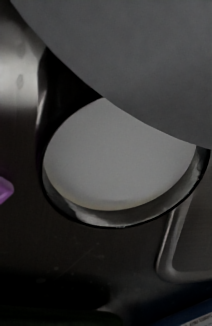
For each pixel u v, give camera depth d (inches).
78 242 16.35
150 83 3.09
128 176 10.85
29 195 14.67
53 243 16.04
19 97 12.80
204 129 3.43
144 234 17.06
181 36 2.97
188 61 3.08
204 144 3.51
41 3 2.62
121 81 3.02
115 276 17.85
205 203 17.00
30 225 15.33
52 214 15.34
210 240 18.19
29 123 13.31
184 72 3.12
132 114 3.18
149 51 2.96
